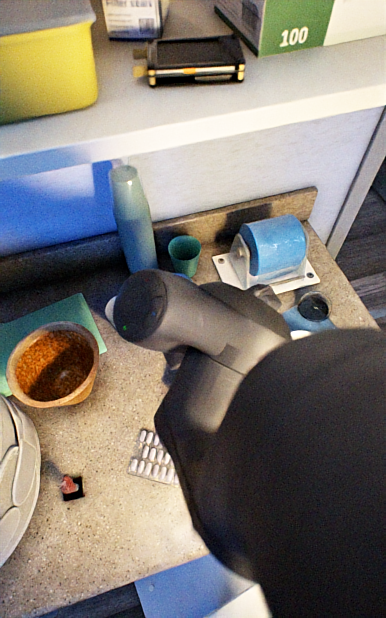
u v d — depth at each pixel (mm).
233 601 566
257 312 333
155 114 300
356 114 721
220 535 170
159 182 717
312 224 971
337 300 781
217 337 329
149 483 596
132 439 634
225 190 784
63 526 565
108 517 571
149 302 331
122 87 325
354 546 64
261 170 767
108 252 803
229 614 558
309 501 78
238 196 809
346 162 820
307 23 337
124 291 352
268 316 335
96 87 301
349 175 858
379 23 359
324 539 70
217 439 171
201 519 192
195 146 674
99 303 790
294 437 95
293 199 837
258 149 721
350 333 128
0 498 463
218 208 814
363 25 356
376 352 104
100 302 792
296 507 81
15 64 261
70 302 791
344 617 61
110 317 706
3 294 809
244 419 131
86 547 550
